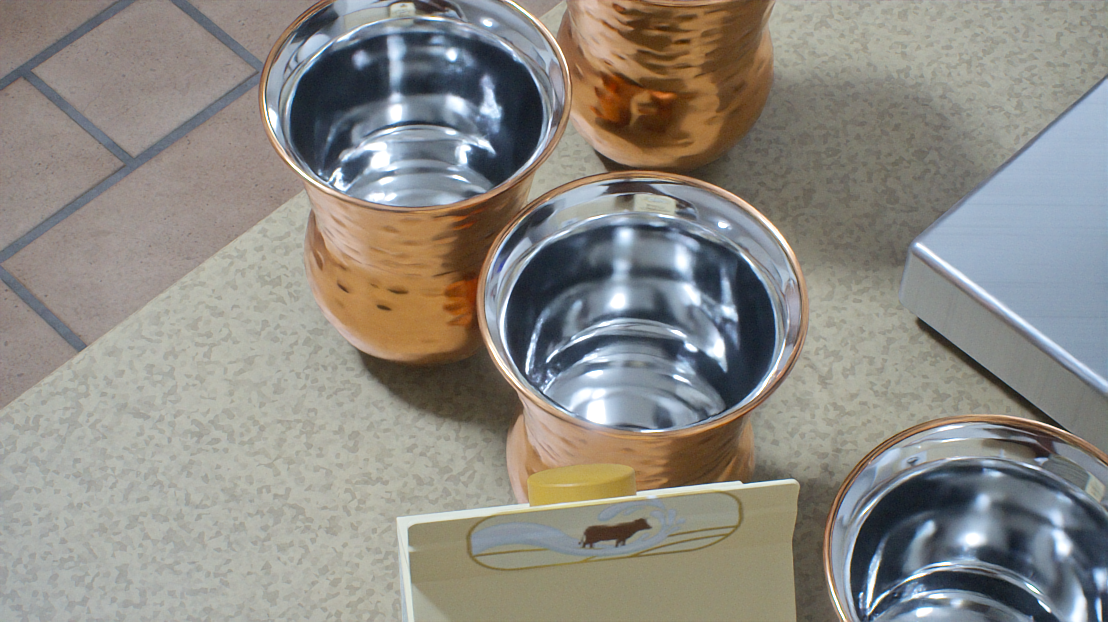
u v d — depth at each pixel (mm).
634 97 793
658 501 456
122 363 792
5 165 1993
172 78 2050
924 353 800
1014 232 778
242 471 769
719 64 783
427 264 730
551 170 841
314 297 772
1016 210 783
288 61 729
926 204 835
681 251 711
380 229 713
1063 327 757
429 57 756
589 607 470
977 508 672
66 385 787
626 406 768
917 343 802
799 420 784
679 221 704
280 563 751
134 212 1968
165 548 753
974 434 657
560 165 842
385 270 736
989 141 852
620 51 778
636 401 767
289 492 765
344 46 744
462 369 793
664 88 789
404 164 797
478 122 767
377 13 744
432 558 459
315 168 749
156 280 1930
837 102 861
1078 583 668
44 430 777
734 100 800
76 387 786
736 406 661
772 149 848
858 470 645
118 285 1926
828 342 802
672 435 651
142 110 2029
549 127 716
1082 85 867
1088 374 748
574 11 784
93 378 788
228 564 750
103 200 1975
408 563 465
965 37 879
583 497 483
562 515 455
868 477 648
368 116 767
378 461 772
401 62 757
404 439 777
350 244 731
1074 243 776
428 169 800
